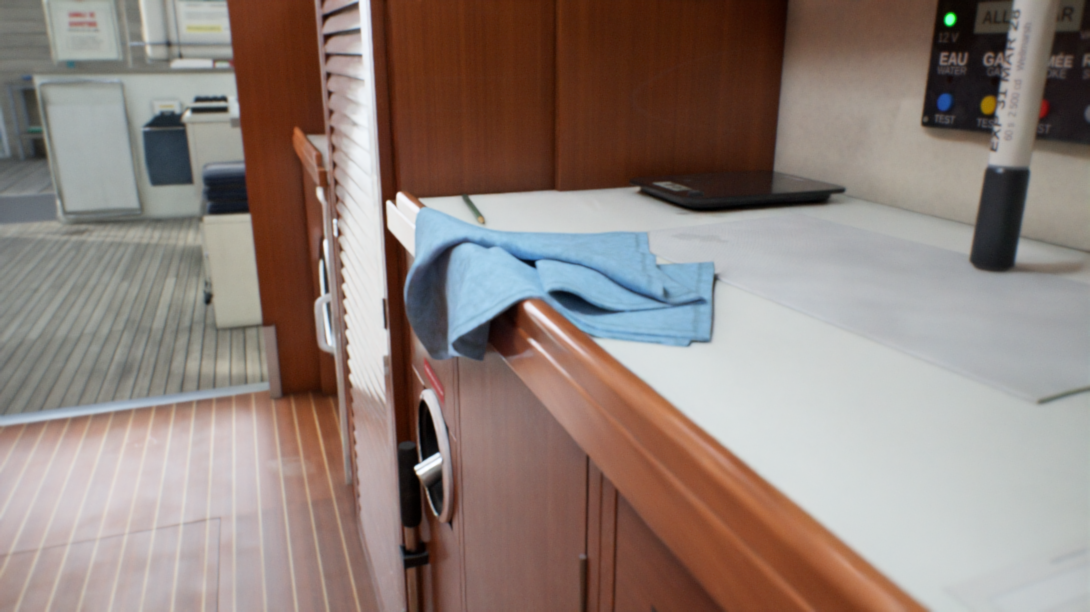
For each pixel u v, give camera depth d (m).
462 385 0.787
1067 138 0.715
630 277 0.571
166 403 2.530
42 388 2.644
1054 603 0.264
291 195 2.431
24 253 4.411
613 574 0.470
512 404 0.630
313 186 2.384
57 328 3.216
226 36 5.289
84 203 5.118
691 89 1.064
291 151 2.395
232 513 1.927
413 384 1.056
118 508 1.949
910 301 0.577
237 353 2.947
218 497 1.997
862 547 0.296
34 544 1.807
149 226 5.087
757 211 0.914
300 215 2.456
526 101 1.013
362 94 1.099
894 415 0.403
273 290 2.493
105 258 4.302
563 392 0.459
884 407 0.412
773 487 0.295
